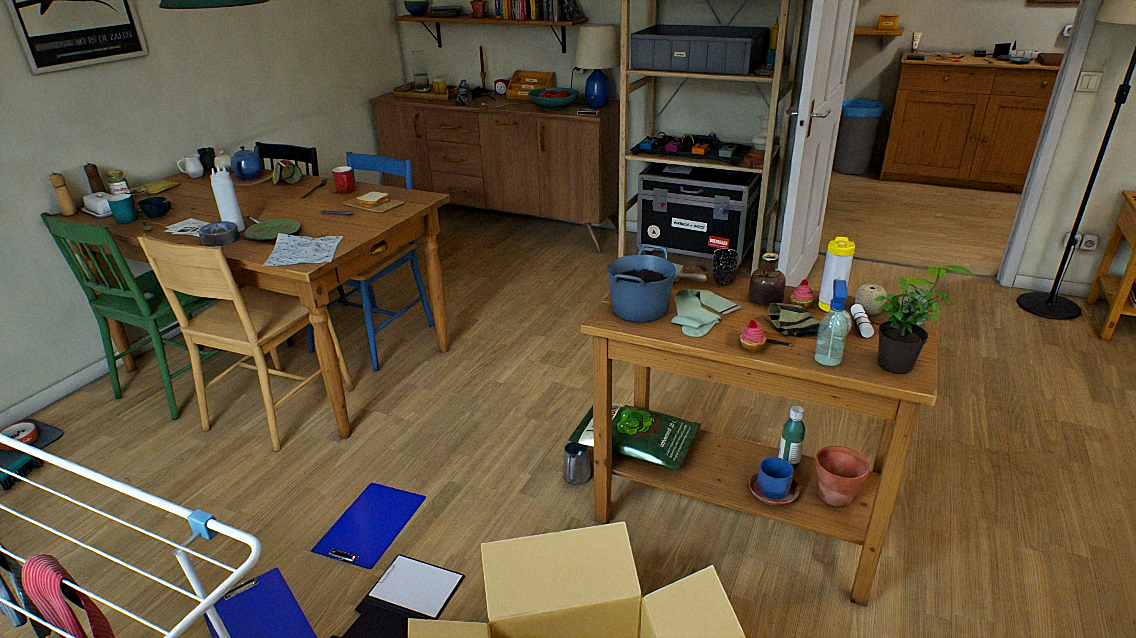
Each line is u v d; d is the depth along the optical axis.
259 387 3.104
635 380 2.474
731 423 2.796
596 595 1.759
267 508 2.447
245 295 2.859
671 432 2.315
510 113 4.039
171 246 2.360
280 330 2.616
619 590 1.769
